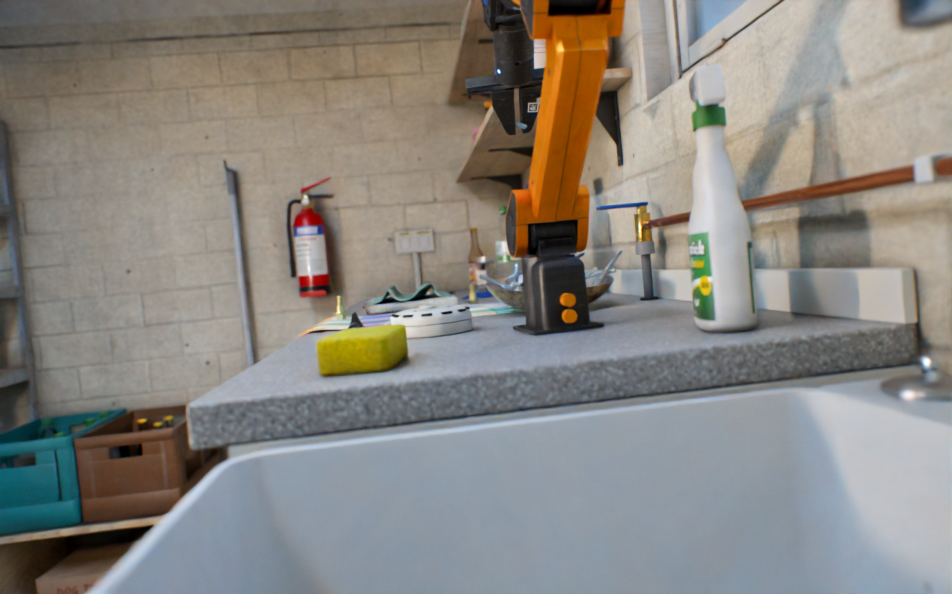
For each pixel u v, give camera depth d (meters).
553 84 0.603
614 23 0.594
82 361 2.268
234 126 2.304
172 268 2.293
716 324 0.601
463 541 0.484
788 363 0.538
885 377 0.548
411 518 0.481
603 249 1.421
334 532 0.475
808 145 0.677
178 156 2.286
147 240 2.282
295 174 2.331
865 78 0.587
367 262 2.366
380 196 2.365
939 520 0.397
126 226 2.273
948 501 0.389
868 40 0.579
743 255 0.591
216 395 0.516
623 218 1.272
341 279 2.357
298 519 0.473
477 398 0.511
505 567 0.487
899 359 0.549
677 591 0.499
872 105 0.581
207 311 2.310
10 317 2.240
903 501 0.426
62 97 2.241
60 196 2.248
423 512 0.482
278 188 2.326
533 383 0.516
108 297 2.273
